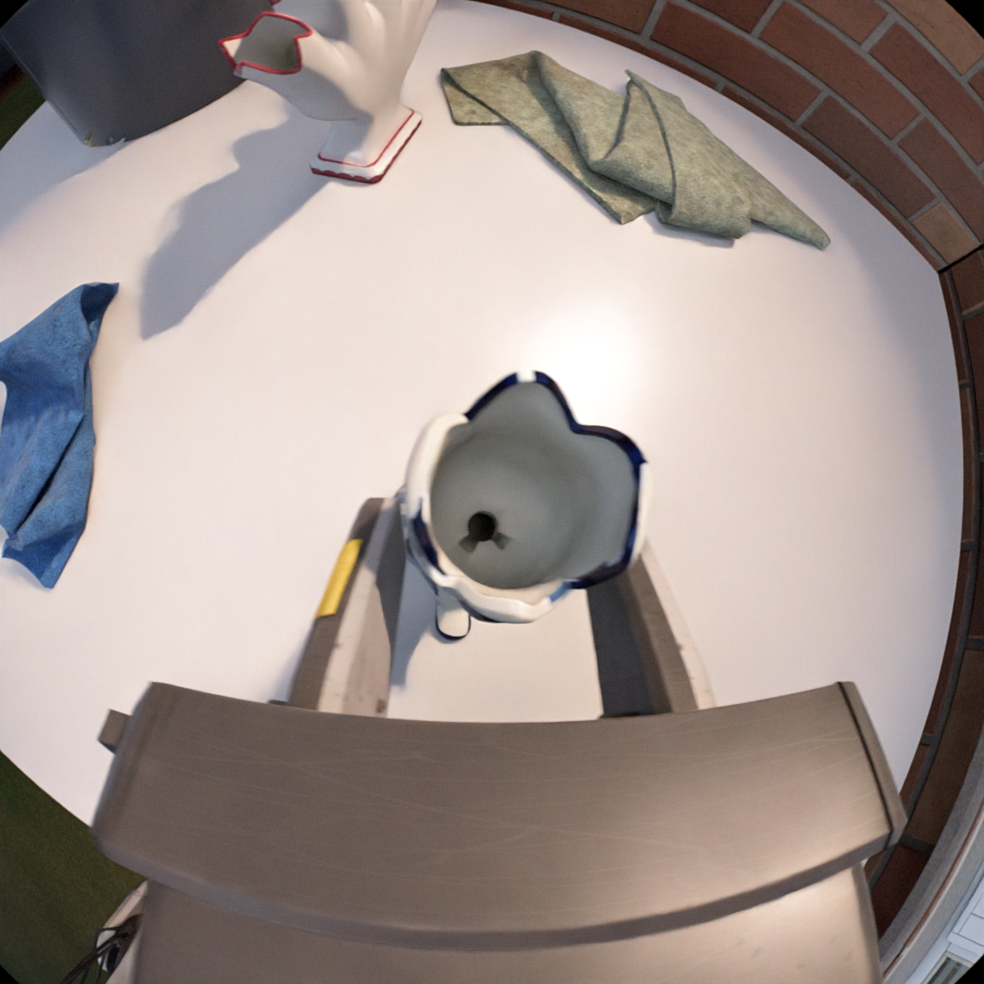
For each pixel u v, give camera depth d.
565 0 0.333
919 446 0.301
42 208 0.213
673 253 0.278
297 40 0.105
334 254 0.242
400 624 0.220
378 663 0.081
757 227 0.300
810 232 0.295
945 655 0.324
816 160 0.348
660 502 0.249
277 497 0.219
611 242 0.270
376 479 0.228
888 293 0.327
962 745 0.247
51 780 0.166
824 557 0.263
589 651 0.231
